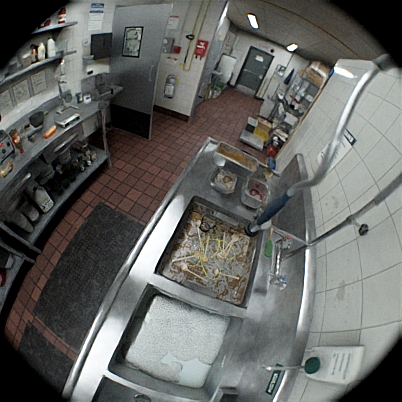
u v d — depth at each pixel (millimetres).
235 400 306
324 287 421
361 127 456
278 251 693
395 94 212
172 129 2749
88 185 1696
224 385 384
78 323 887
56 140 876
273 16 1404
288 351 340
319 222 621
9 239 805
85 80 1297
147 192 1879
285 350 354
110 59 1429
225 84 4528
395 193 251
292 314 449
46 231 1225
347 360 135
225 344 580
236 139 3118
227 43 3785
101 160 1664
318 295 427
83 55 1013
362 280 281
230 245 914
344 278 355
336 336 250
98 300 1092
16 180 627
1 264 567
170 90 2412
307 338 340
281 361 329
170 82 2280
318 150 830
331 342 251
